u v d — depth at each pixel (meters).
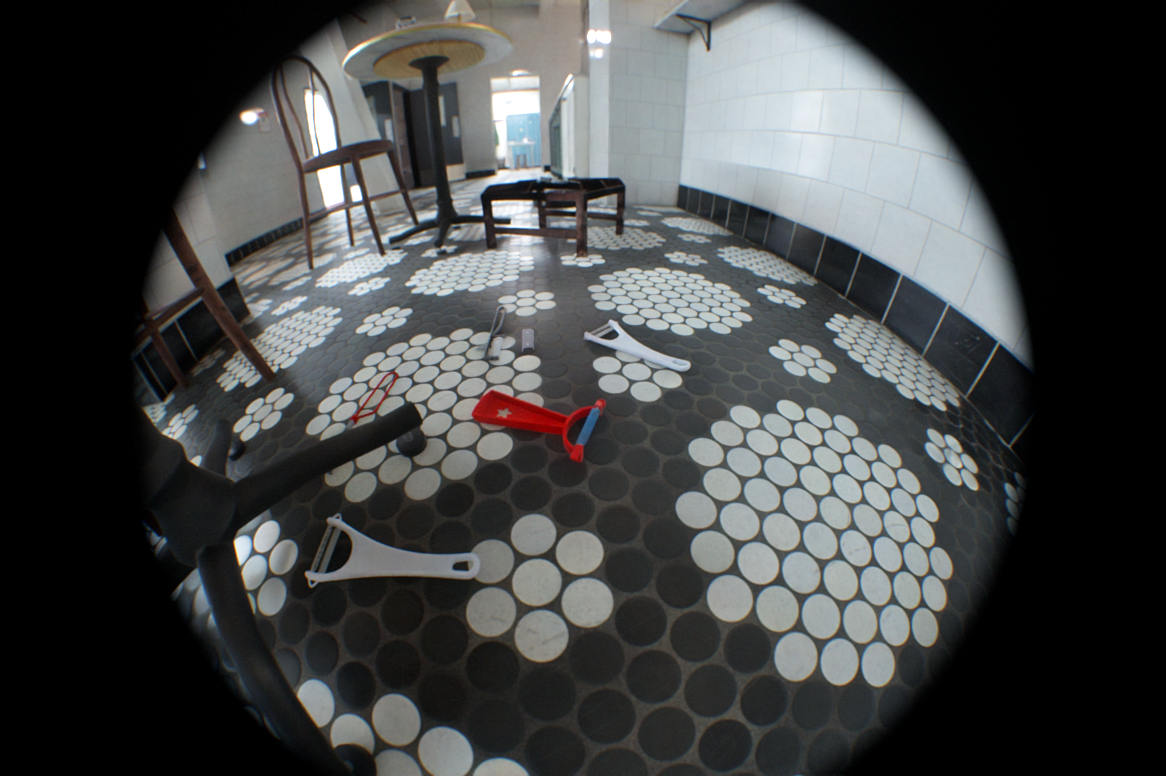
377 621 0.213
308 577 0.220
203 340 0.585
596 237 1.092
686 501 0.310
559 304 0.649
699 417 0.400
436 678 0.185
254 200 2.139
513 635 0.217
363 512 0.293
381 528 0.282
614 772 0.138
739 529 0.283
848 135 0.565
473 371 0.478
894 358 0.525
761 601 0.228
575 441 0.373
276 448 0.353
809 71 0.574
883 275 0.610
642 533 0.286
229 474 0.309
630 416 0.403
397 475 0.332
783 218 0.945
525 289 0.716
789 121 0.757
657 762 0.142
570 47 4.088
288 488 0.232
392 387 0.452
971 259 0.354
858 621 0.196
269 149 2.124
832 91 0.539
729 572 0.252
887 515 0.271
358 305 0.711
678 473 0.336
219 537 0.160
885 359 0.520
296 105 2.287
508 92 7.357
